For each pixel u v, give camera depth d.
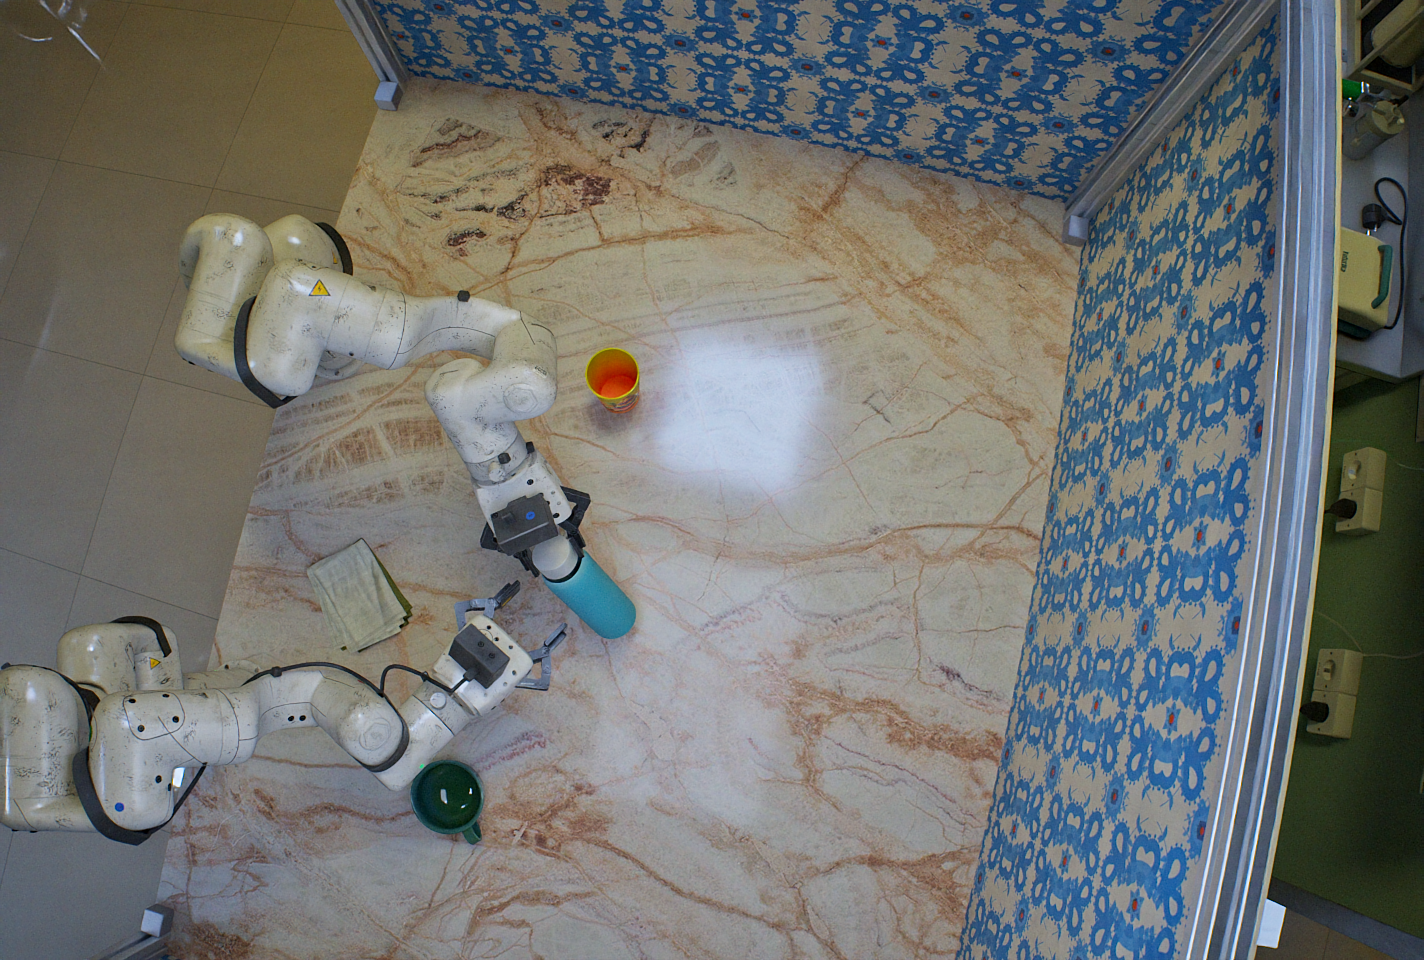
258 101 2.603
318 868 1.377
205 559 2.368
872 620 1.443
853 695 1.423
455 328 1.042
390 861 1.380
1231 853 0.683
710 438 1.493
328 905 1.367
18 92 2.627
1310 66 0.805
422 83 1.607
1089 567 1.231
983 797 1.395
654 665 1.433
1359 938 1.337
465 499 1.477
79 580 2.358
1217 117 1.068
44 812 0.819
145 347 2.471
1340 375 1.695
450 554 1.462
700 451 1.489
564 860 1.381
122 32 2.658
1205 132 1.099
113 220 2.541
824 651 1.435
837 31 1.255
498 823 1.391
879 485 1.479
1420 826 1.284
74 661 1.017
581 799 1.397
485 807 1.395
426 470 1.485
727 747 1.411
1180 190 1.154
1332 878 1.450
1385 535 1.556
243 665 1.421
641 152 1.579
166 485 2.403
